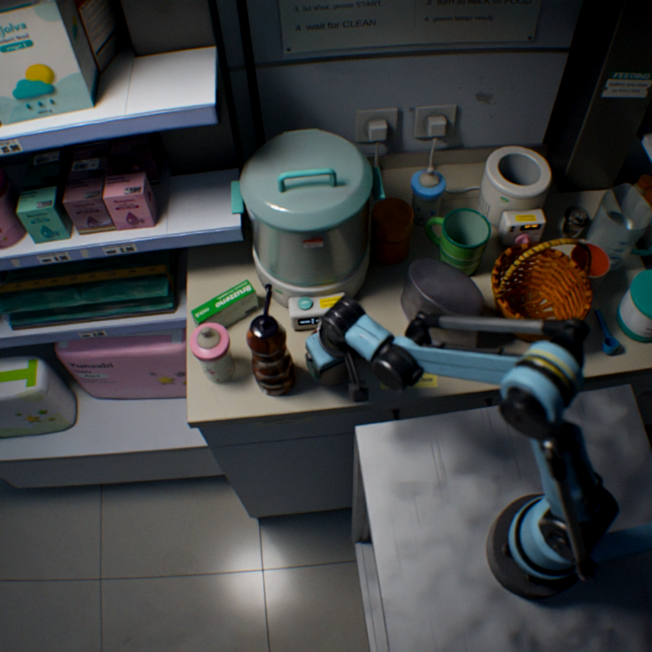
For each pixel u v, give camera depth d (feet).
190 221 3.709
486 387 3.675
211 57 3.065
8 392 4.668
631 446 3.345
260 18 3.374
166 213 3.747
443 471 3.326
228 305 3.754
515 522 2.858
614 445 3.353
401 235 3.865
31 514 6.266
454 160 4.499
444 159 4.482
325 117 4.082
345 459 4.689
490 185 3.968
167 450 5.282
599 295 3.964
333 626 5.701
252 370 3.574
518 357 2.190
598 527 2.377
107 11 2.916
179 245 3.727
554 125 4.275
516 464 3.328
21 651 5.546
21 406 4.789
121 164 3.673
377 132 4.093
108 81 3.012
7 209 3.470
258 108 3.930
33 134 2.843
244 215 4.325
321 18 3.393
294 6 3.305
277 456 4.478
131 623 5.722
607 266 3.792
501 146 4.427
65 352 4.763
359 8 3.356
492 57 3.751
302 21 3.398
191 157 3.799
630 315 3.674
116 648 5.596
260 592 5.876
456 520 3.192
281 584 5.912
